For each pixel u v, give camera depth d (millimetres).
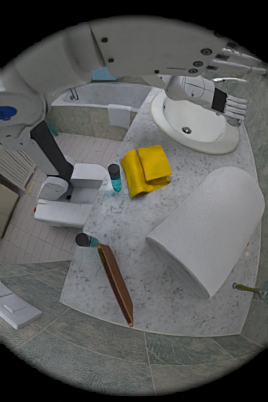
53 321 197
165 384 91
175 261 290
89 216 367
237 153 476
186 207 298
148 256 338
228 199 269
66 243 1180
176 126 685
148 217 372
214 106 326
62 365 93
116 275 254
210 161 449
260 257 332
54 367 82
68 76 57
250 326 232
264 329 177
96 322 258
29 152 456
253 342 178
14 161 1077
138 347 197
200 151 458
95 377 90
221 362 132
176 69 79
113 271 247
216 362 137
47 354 102
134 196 391
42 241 1171
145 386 86
